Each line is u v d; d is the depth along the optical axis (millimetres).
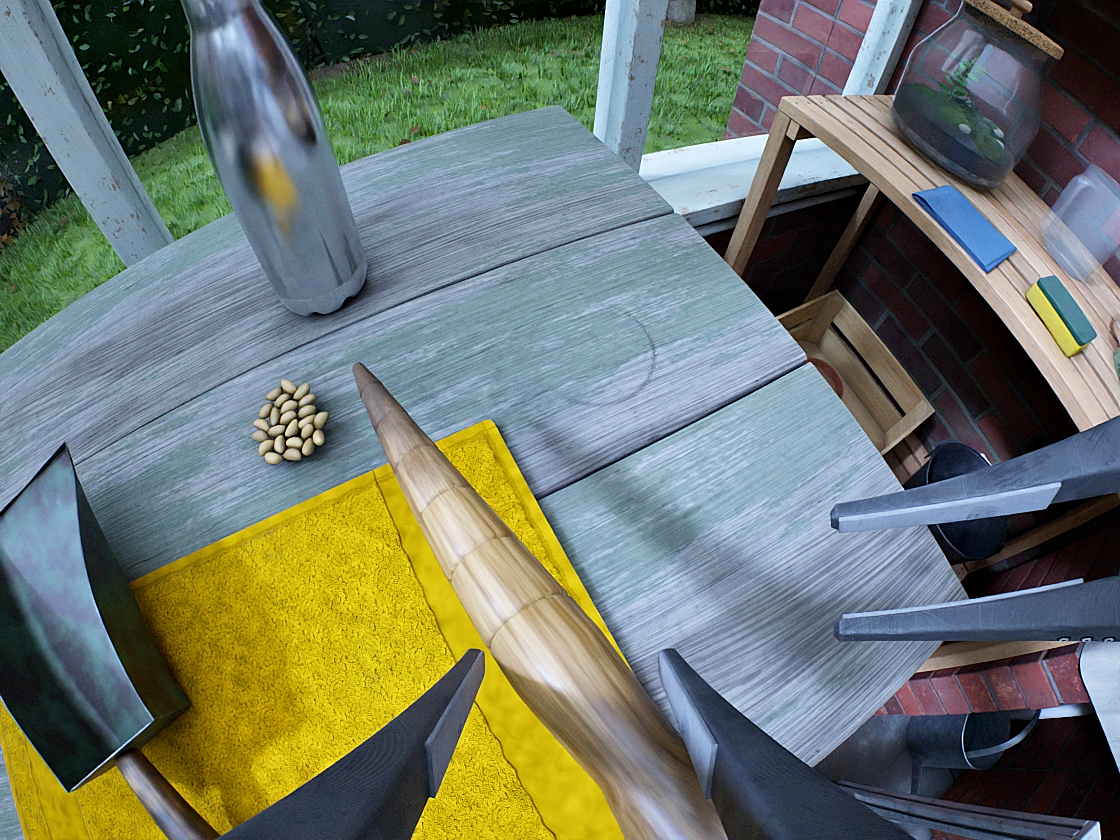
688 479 285
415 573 250
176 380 306
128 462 274
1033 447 759
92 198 333
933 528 740
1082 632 62
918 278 915
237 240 373
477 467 278
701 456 292
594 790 201
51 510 208
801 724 220
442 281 348
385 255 361
